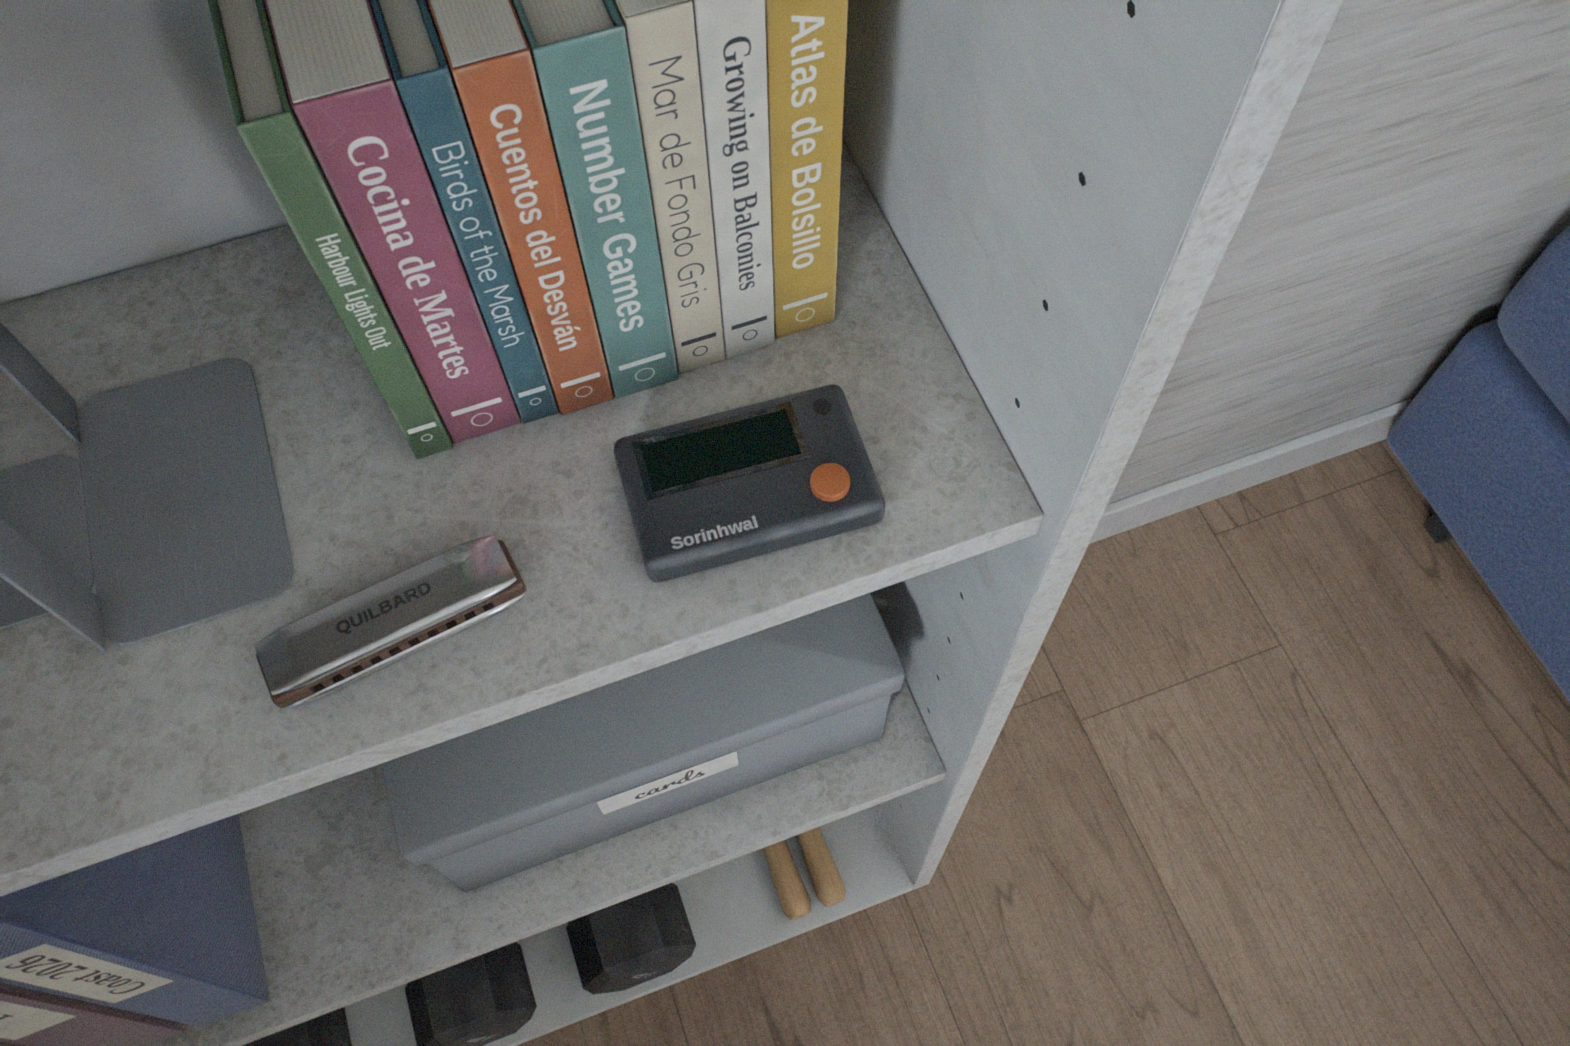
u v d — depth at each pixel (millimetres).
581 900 807
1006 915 1205
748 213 468
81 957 588
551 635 484
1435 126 920
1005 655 626
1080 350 425
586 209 431
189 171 540
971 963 1184
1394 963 1181
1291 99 301
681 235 464
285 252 575
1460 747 1279
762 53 404
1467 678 1314
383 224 407
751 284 506
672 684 734
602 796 725
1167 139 331
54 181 521
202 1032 771
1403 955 1184
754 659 741
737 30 392
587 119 397
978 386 535
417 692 474
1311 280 1061
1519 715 1295
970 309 515
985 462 519
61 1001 641
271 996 781
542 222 429
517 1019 1035
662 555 478
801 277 518
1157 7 316
